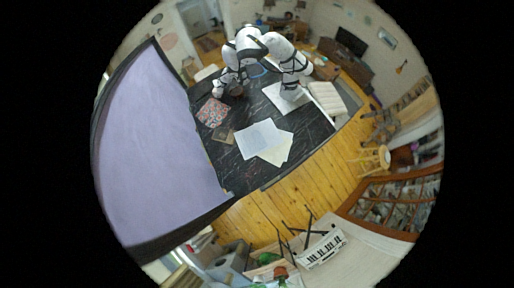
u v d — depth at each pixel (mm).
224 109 844
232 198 602
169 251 76
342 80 1967
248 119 821
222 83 676
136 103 188
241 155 750
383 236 274
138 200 108
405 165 902
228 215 1284
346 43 1466
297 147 767
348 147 1546
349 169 1451
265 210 1316
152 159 226
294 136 788
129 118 147
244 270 569
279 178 1429
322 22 1528
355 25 872
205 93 882
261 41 319
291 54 410
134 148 158
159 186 211
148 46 195
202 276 398
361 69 1551
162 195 206
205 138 781
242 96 846
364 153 1517
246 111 839
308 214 1292
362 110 1763
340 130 1622
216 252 948
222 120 818
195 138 701
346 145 1555
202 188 466
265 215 1297
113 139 70
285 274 462
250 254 869
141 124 212
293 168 1459
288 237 1197
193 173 448
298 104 841
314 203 1333
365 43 1019
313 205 1326
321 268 448
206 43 2557
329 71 1430
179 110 603
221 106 852
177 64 1382
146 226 86
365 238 430
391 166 1304
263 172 722
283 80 704
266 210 1316
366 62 1498
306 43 2386
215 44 2449
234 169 725
